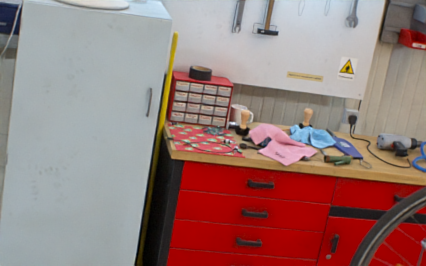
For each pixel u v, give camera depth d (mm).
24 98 3142
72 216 3331
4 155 3952
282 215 3486
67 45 3105
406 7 4013
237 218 3456
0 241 3314
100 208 3340
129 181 3323
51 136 3209
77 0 3115
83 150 3249
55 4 3068
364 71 3943
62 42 3098
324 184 3472
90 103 3192
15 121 3165
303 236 3536
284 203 3469
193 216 3419
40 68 3115
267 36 3807
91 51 3128
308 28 3827
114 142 3260
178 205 3392
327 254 3585
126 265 3441
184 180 3361
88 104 3192
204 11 3721
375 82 4150
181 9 3701
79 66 3138
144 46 3156
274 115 4116
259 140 3500
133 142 3273
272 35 3810
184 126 3643
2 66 3813
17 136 3186
